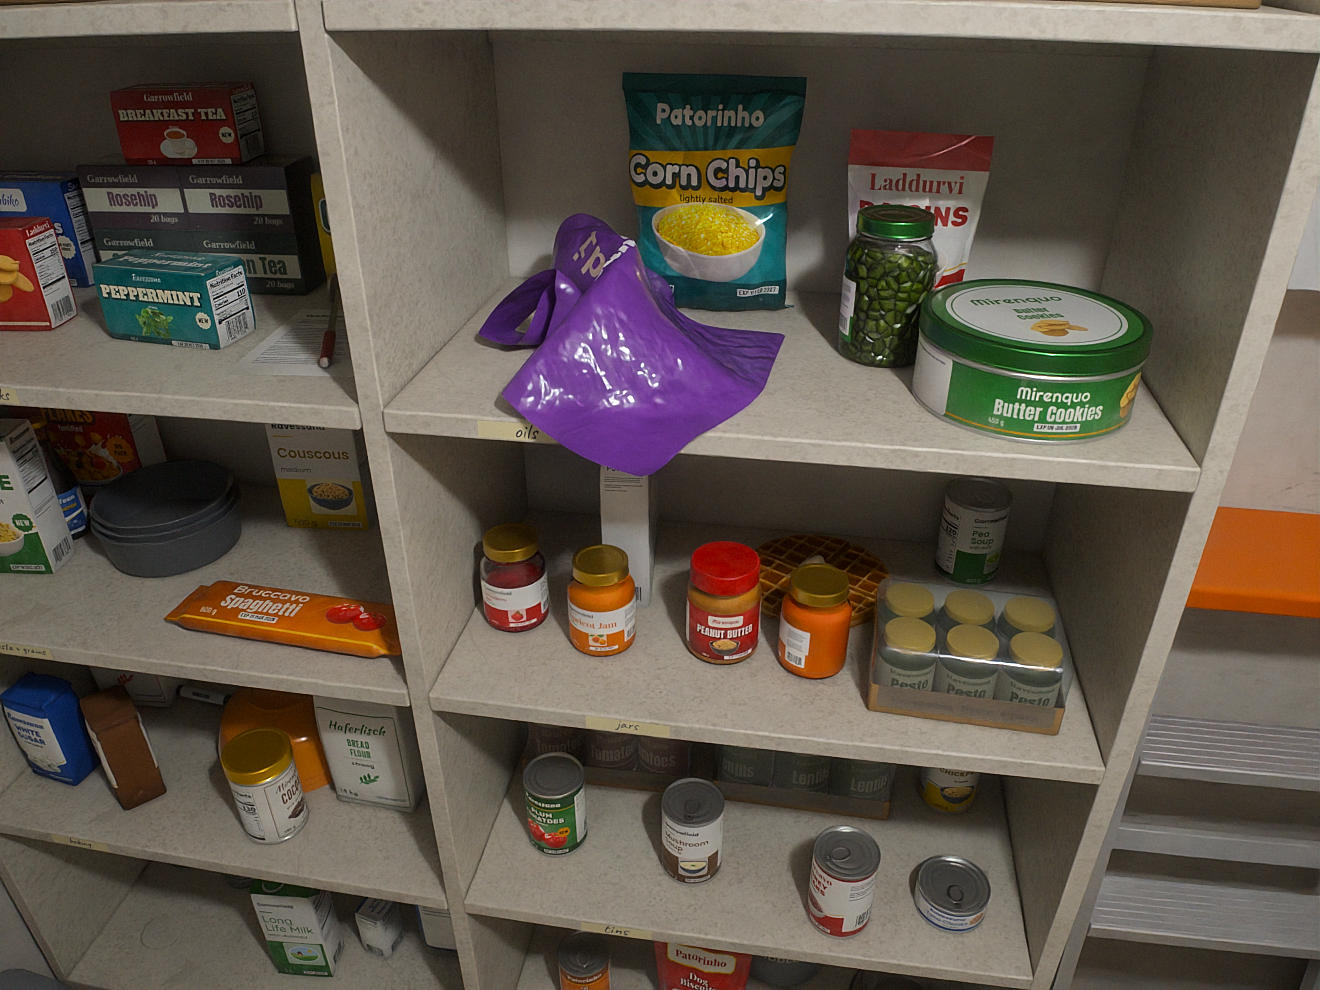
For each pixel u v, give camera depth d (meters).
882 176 0.943
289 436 1.200
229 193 1.043
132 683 1.424
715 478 1.248
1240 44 0.591
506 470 1.203
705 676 1.017
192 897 1.576
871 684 0.953
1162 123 0.879
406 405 0.838
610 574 0.996
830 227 1.066
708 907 1.154
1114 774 0.905
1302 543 1.080
